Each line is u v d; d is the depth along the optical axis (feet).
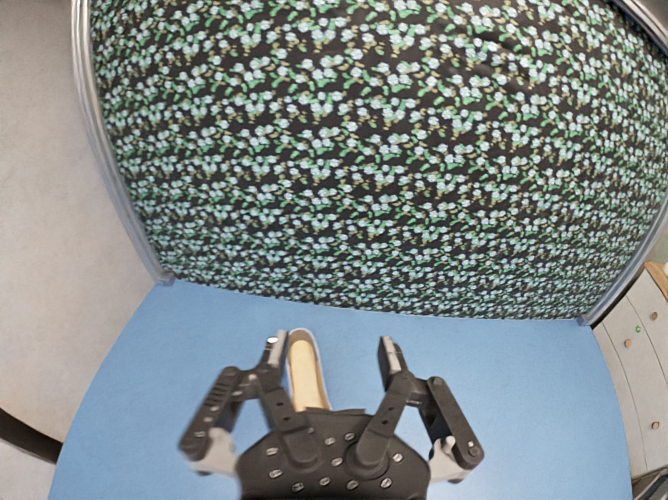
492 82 0.777
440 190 1.127
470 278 1.459
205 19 0.743
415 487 0.213
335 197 1.239
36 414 0.966
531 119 0.824
